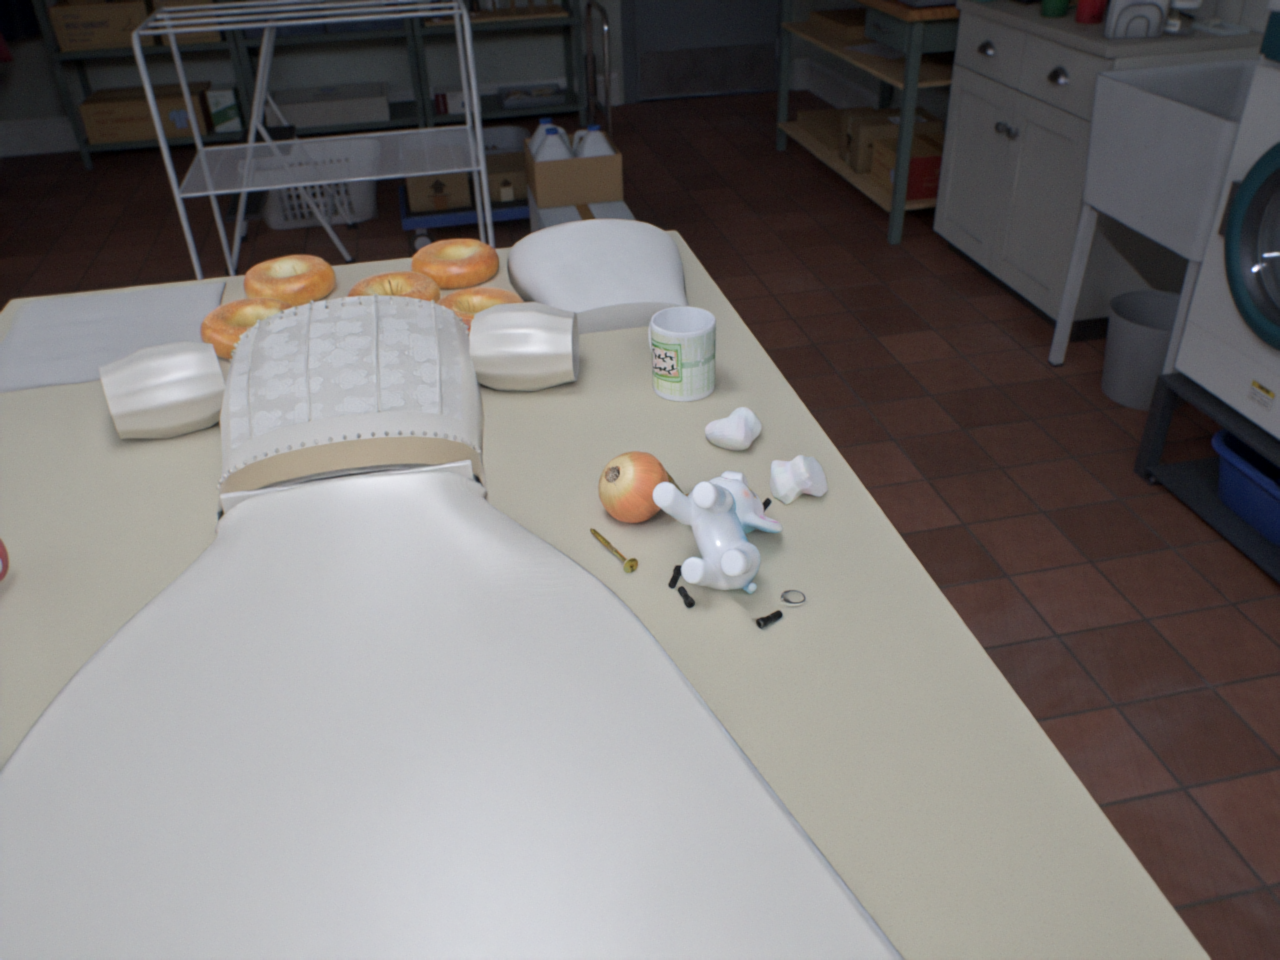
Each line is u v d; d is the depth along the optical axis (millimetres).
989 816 781
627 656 933
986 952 690
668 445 1243
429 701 892
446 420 1192
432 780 820
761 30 6156
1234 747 1944
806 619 974
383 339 1270
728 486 1041
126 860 765
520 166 4198
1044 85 3205
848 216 4443
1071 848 755
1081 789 800
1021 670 2130
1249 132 2224
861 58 4245
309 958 696
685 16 6023
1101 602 2299
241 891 741
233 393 1229
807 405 3079
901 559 1045
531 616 981
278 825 788
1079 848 755
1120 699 2054
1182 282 3335
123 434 1265
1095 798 1856
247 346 1311
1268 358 2262
